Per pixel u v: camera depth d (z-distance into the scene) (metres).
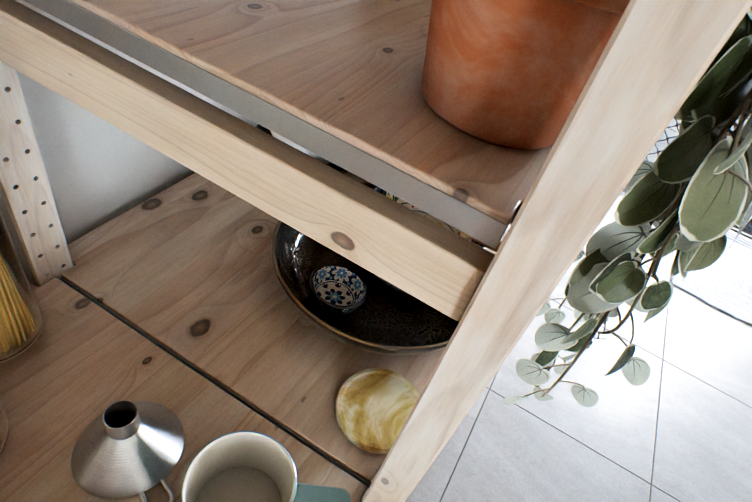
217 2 0.363
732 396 1.989
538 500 1.482
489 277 0.252
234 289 0.621
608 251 0.277
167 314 0.572
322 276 0.628
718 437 1.821
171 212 0.689
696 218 0.209
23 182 0.481
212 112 0.314
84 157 0.587
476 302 0.265
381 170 0.277
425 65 0.317
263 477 0.466
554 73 0.265
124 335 0.540
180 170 0.752
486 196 0.265
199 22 0.332
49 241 0.542
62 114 0.535
